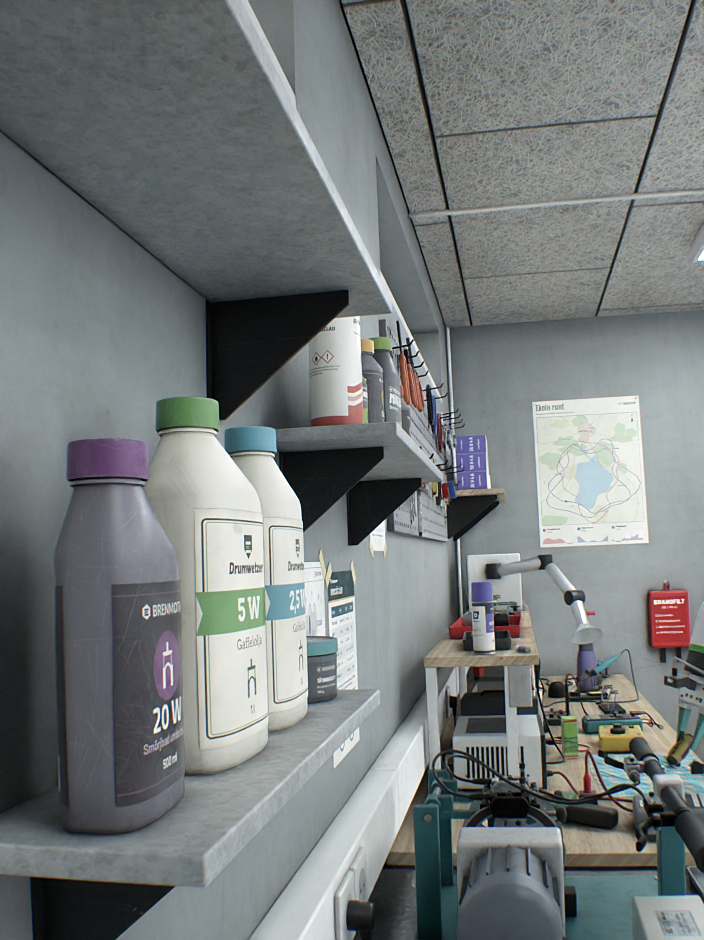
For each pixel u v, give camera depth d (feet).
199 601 1.740
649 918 3.290
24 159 1.660
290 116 1.589
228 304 2.700
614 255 10.535
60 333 1.782
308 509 3.438
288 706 2.174
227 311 2.699
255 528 1.951
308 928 2.808
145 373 2.205
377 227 6.595
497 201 8.698
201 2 1.228
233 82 1.453
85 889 1.557
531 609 12.886
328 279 2.531
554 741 7.443
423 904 3.847
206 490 1.767
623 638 12.605
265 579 2.162
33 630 1.623
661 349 12.883
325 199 1.963
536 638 12.833
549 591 12.862
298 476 3.457
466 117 6.965
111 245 2.038
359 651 4.929
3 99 1.459
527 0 5.417
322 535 4.144
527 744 6.439
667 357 12.857
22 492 1.613
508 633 7.171
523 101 6.722
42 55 1.336
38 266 1.703
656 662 12.488
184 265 2.361
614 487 12.822
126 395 2.087
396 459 3.856
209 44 1.337
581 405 13.022
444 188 8.478
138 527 1.415
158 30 1.291
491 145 7.471
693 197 8.653
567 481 12.955
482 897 3.097
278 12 4.109
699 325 12.811
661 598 12.399
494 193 8.499
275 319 2.668
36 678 1.622
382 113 6.865
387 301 2.799
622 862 4.949
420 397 7.298
